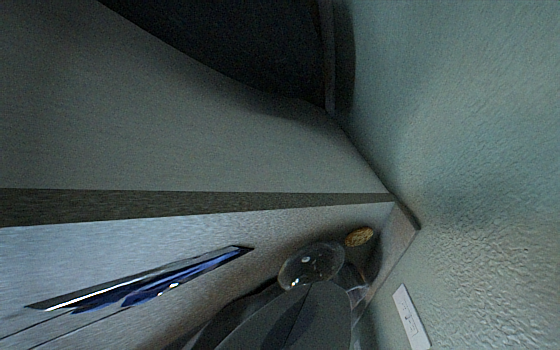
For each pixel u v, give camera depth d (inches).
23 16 11.03
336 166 12.80
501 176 6.36
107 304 5.68
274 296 8.17
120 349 7.51
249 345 3.35
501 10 6.43
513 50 6.06
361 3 15.19
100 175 5.93
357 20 16.22
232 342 3.41
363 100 17.12
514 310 6.37
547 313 5.64
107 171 6.07
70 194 5.01
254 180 7.74
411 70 10.52
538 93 5.48
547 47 5.41
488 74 6.68
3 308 5.25
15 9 11.23
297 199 7.31
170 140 7.90
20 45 9.29
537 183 5.50
